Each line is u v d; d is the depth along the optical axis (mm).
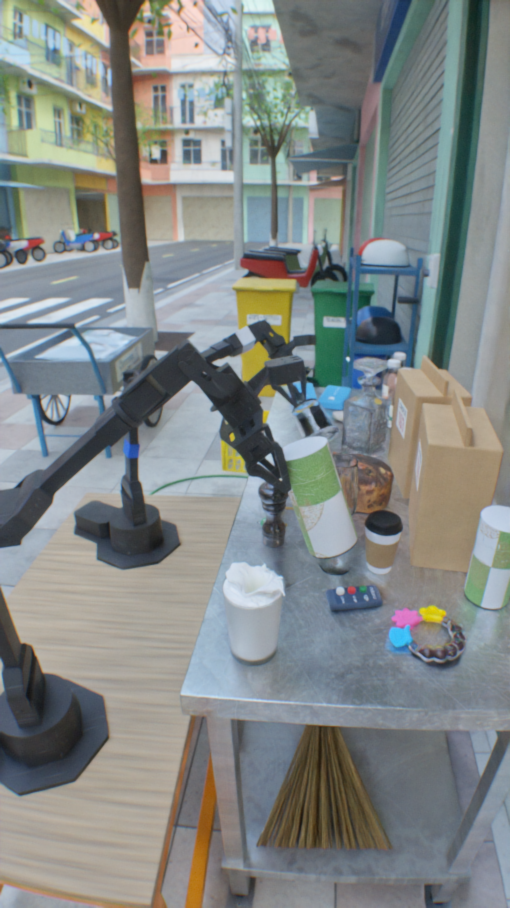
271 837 939
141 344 3208
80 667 880
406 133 3834
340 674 668
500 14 1388
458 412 863
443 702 627
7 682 642
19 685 645
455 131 1576
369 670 675
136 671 881
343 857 905
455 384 1080
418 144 3253
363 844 929
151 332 3432
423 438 876
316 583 839
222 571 860
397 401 1180
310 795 1017
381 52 4104
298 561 891
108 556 1172
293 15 4589
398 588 833
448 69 1968
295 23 4806
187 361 561
